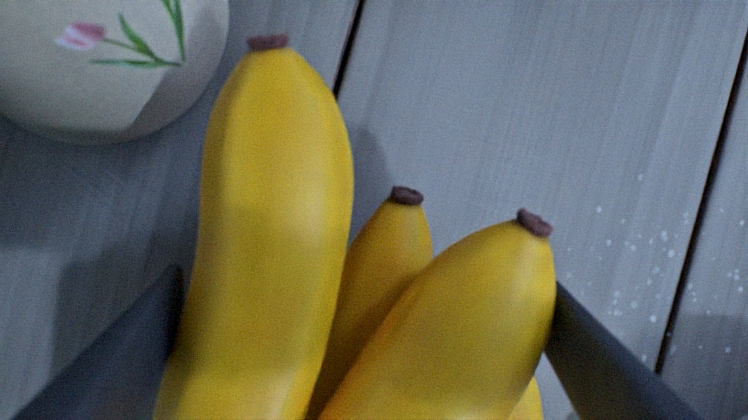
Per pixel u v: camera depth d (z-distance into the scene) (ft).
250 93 0.432
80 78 0.439
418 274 0.511
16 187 0.613
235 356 0.442
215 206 0.441
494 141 0.672
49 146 0.616
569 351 0.467
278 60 0.442
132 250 0.627
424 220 0.568
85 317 0.622
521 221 0.484
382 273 0.550
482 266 0.465
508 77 0.673
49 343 0.619
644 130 0.693
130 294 0.627
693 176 0.701
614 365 0.402
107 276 0.625
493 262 0.466
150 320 0.430
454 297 0.457
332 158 0.444
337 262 0.475
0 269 0.612
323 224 0.445
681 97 0.698
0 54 0.382
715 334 0.706
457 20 0.665
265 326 0.443
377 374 0.462
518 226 0.484
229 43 0.636
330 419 0.470
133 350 0.396
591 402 0.424
